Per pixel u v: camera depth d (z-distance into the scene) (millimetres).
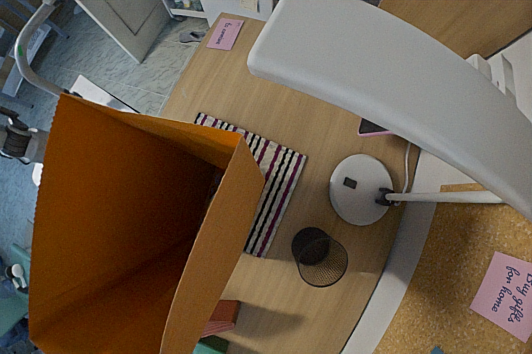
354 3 66
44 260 65
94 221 104
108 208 117
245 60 405
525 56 137
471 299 149
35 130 298
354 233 373
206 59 406
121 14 819
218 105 395
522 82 147
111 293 132
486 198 127
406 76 62
